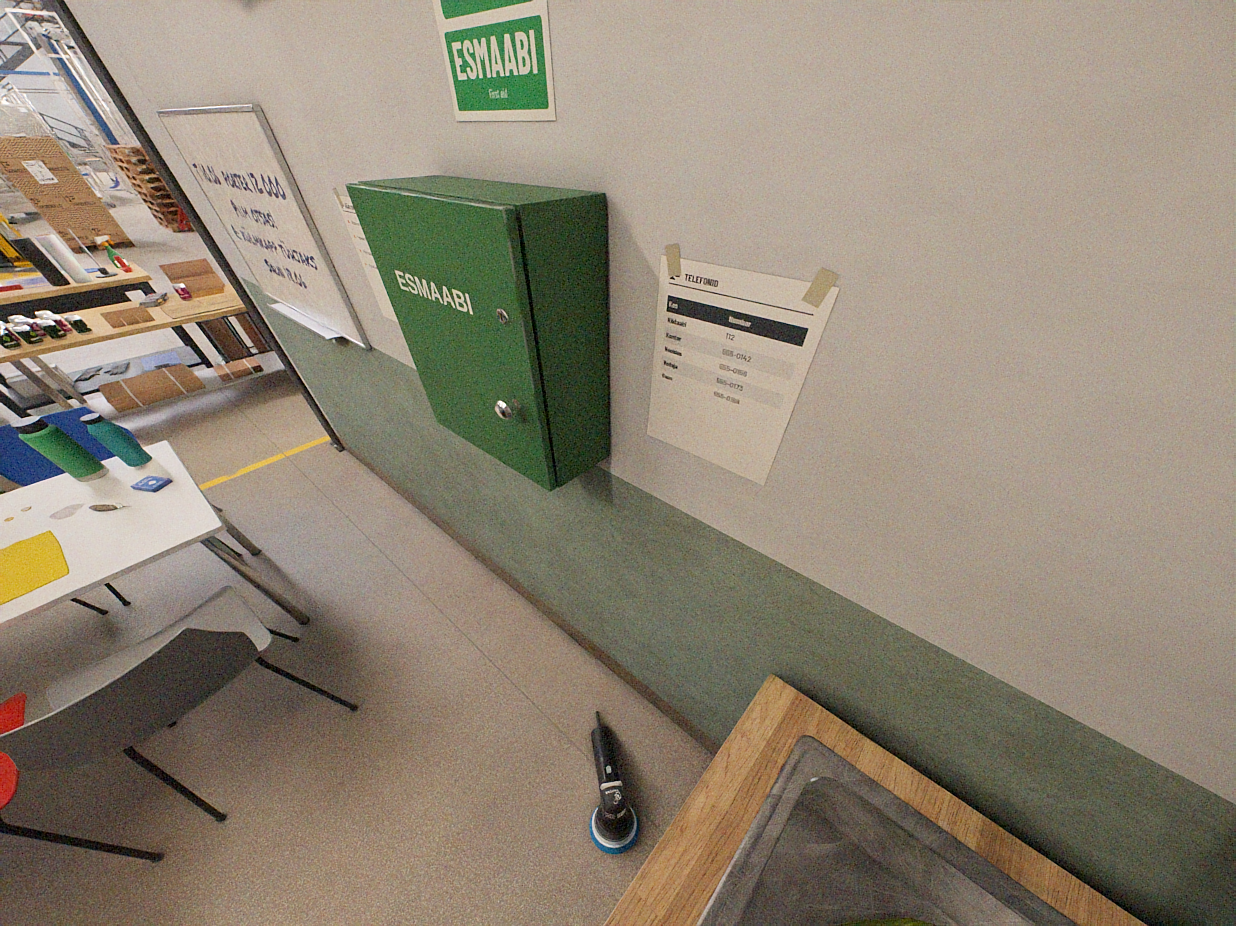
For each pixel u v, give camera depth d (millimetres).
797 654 793
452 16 506
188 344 3371
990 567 464
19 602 1136
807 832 757
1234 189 246
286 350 2235
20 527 1347
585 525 1073
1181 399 305
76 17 1390
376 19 584
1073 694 485
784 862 727
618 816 1232
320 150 874
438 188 538
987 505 430
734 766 698
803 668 806
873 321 402
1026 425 372
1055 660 476
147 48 1156
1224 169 244
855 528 549
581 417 691
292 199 1071
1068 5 247
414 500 2294
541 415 620
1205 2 221
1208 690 396
